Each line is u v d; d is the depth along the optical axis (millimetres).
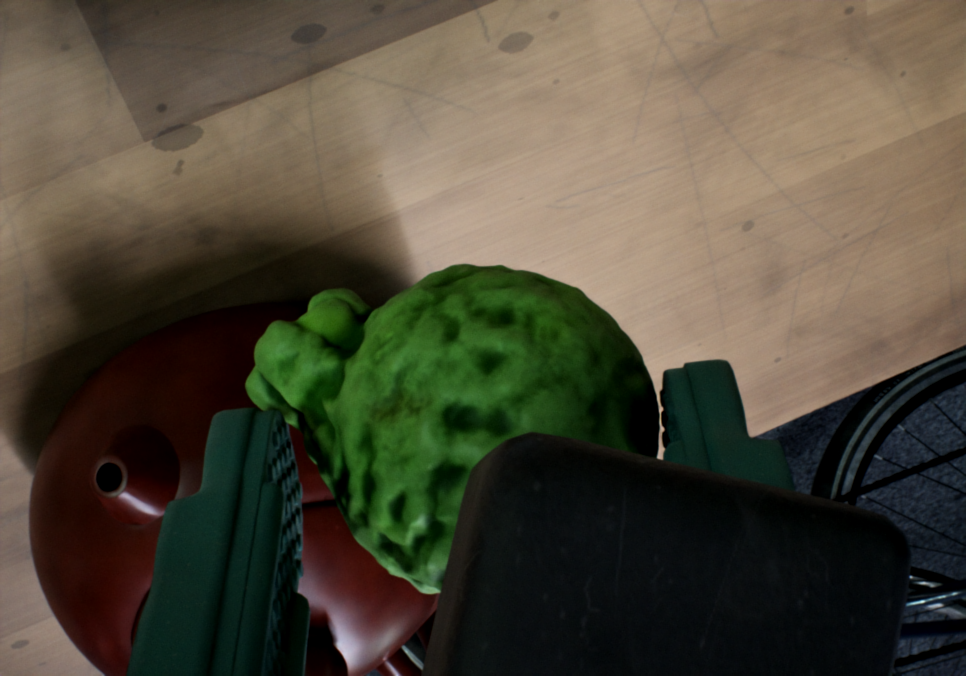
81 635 313
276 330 253
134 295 323
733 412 230
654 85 334
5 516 356
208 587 209
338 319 254
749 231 379
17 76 278
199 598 207
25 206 298
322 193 322
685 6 321
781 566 81
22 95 281
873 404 1836
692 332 398
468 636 80
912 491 2135
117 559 297
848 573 81
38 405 335
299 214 324
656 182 355
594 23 316
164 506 292
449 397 228
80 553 301
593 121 335
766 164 364
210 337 309
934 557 2295
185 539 218
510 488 81
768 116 353
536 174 340
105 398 306
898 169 382
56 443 312
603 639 80
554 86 324
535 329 234
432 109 317
